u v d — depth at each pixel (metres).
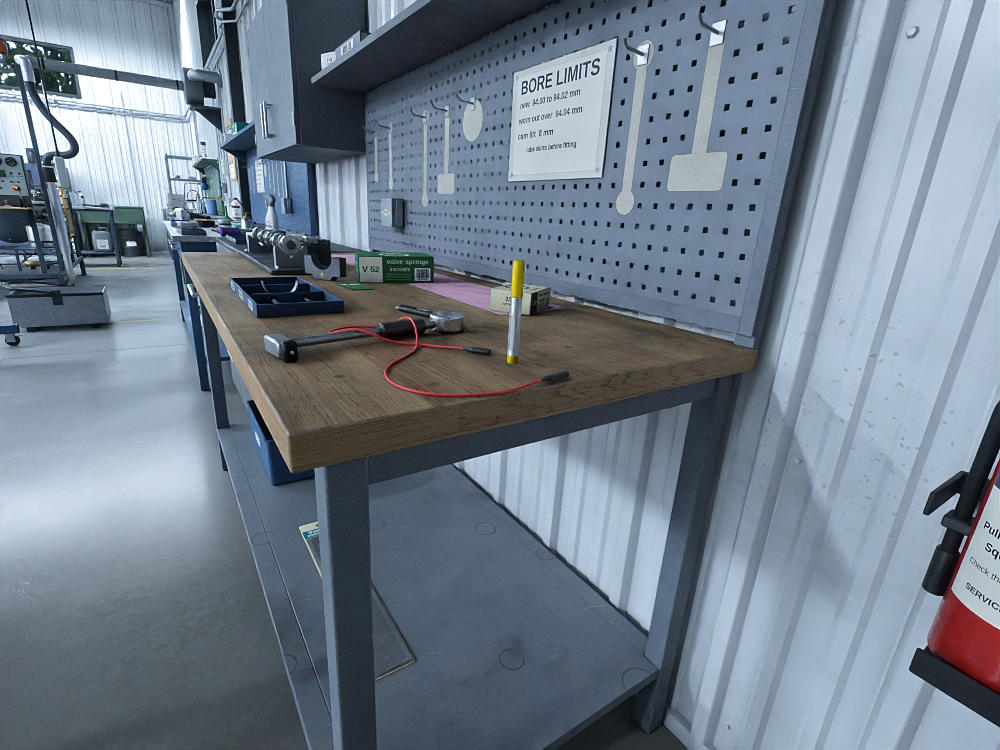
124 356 3.515
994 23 0.572
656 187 0.921
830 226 0.720
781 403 0.812
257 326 0.790
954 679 0.538
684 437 0.995
